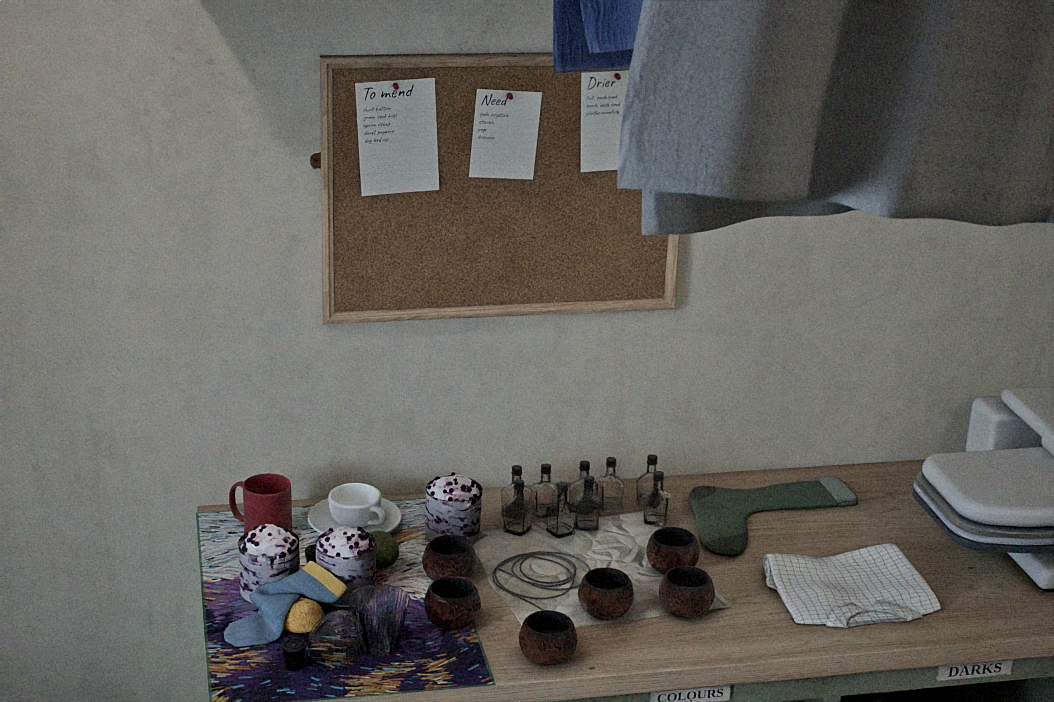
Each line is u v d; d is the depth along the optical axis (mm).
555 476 3142
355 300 2913
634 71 906
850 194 947
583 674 2568
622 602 2685
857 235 3071
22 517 2961
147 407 2927
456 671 2561
